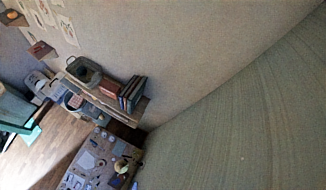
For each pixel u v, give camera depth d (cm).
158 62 45.7
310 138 7.9
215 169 21.6
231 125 25.0
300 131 9.6
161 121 107.8
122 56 51.9
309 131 8.4
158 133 107.1
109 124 178.9
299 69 12.7
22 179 84.7
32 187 86.8
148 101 75.8
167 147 60.9
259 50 24.3
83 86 65.6
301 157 8.0
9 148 93.5
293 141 10.0
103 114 181.1
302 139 8.9
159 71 50.1
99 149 98.3
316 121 7.9
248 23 20.9
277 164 10.6
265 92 19.1
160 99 71.5
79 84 65.2
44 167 109.1
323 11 8.4
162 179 42.4
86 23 41.8
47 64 152.8
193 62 38.4
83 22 41.8
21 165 93.1
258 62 24.8
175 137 58.2
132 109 64.1
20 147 103.7
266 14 17.2
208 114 39.0
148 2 26.9
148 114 106.8
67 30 50.9
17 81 110.9
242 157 17.1
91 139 100.1
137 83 56.0
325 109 7.2
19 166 90.8
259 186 11.0
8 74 92.4
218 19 23.7
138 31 36.7
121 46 46.4
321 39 9.1
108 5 31.3
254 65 26.1
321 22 9.0
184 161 36.1
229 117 27.3
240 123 22.4
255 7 17.4
